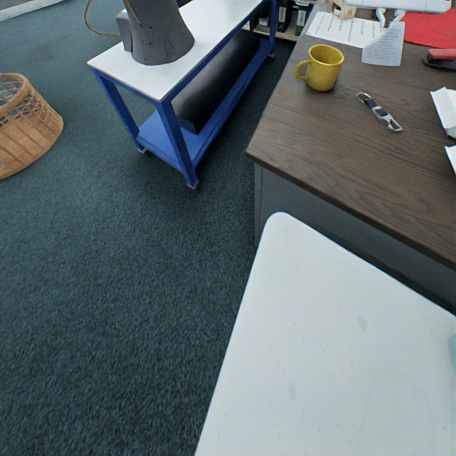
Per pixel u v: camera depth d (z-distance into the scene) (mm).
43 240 834
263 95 1423
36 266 773
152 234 837
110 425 529
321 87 512
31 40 2167
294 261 282
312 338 232
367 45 510
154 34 672
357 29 763
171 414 538
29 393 568
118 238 831
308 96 509
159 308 681
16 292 722
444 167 364
